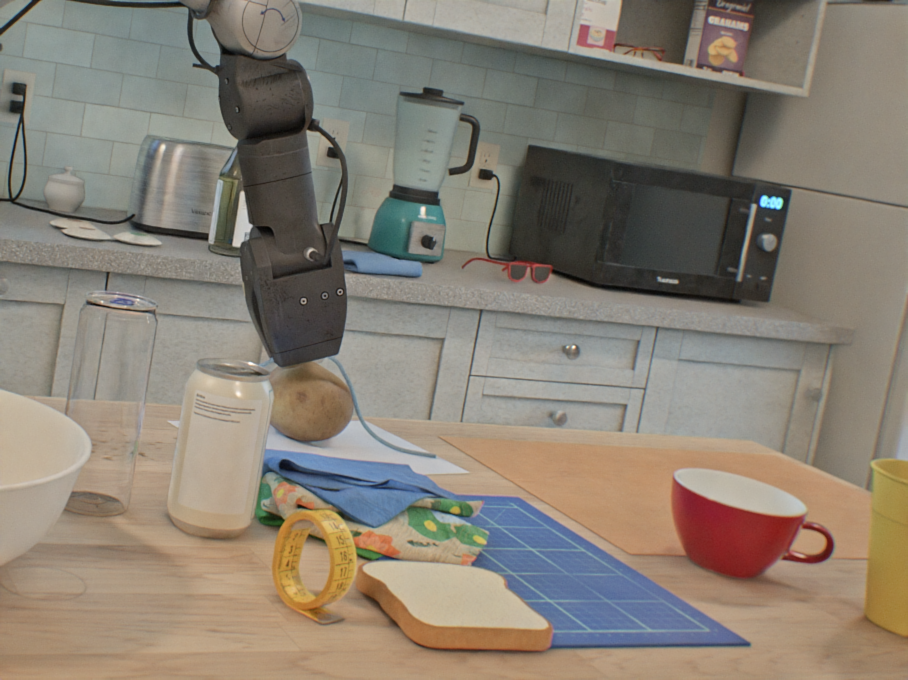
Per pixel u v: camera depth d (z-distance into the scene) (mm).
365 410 2724
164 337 2542
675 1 3485
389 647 843
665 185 3057
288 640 829
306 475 1078
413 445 1352
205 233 2772
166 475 1123
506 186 3427
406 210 2979
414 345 2741
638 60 3115
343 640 842
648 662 887
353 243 3177
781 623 1004
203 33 3072
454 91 3329
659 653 906
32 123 2964
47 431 913
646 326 2935
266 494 1063
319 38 3177
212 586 896
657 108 3555
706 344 3003
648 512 1244
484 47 3339
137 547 945
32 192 2989
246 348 2607
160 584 885
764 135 3542
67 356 2471
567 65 3434
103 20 2984
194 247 2645
